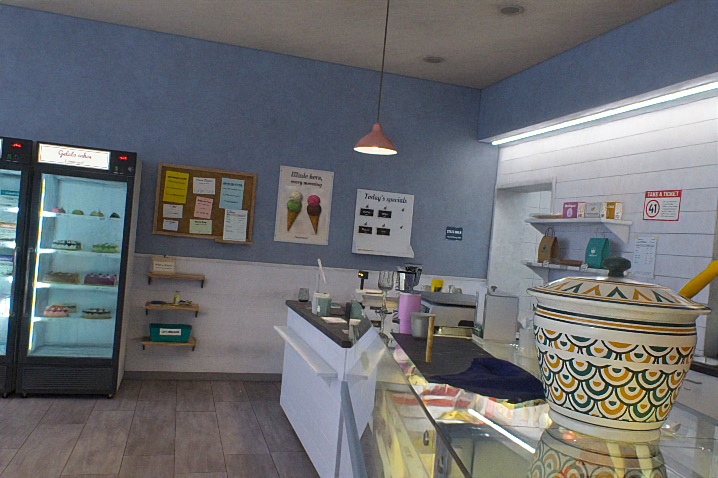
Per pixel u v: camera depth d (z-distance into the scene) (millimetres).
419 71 5912
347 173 5959
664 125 4227
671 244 4077
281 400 4756
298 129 5799
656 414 885
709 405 3283
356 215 5983
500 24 4514
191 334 5558
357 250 5858
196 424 4339
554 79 5085
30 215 4655
